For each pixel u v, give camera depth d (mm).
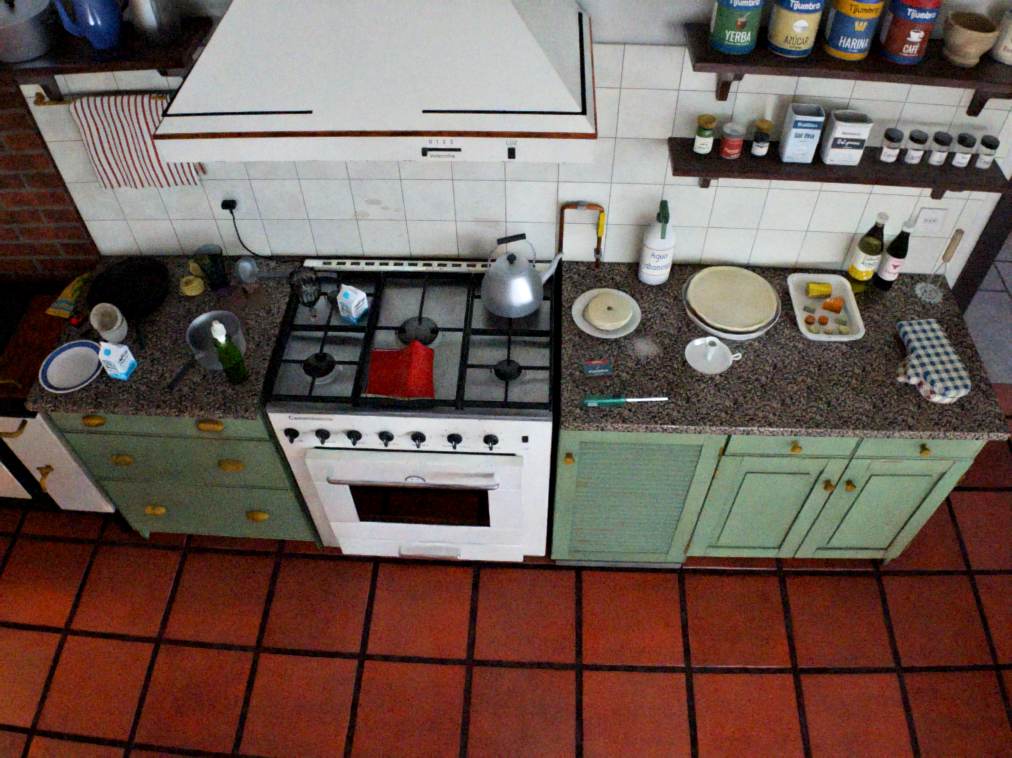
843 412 2060
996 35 1643
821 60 1725
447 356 2235
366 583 2732
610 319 2229
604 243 2383
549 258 2441
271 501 2530
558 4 1683
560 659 2553
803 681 2483
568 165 2169
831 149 1961
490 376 2186
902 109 1963
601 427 2058
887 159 1984
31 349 2350
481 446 2206
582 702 2464
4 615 2638
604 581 2728
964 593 2656
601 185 2217
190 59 1936
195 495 2530
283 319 2312
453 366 2211
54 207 2324
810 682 2480
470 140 1534
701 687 2483
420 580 2739
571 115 1503
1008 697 2414
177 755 2349
